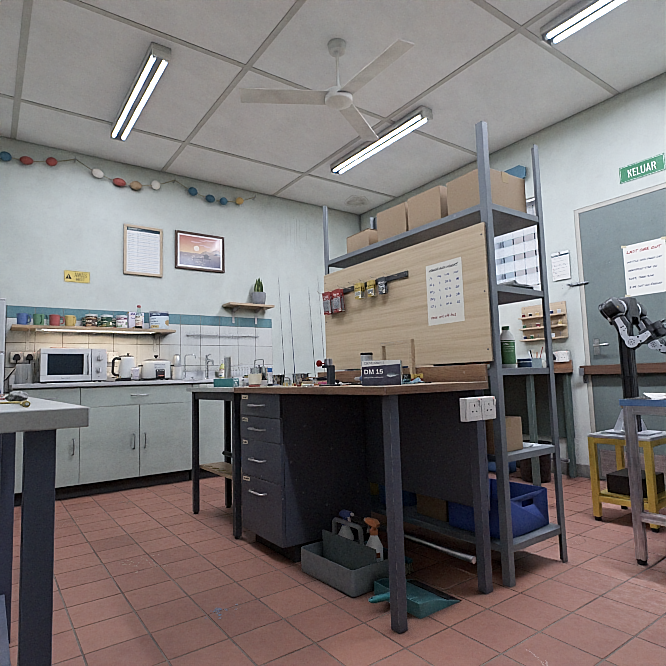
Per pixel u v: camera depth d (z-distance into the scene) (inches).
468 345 81.00
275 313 209.62
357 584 72.72
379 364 68.13
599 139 147.79
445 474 81.03
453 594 72.51
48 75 127.00
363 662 55.83
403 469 89.15
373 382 68.08
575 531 99.07
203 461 164.21
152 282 180.34
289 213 218.55
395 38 117.20
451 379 80.79
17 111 142.76
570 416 150.42
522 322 167.02
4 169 156.29
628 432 83.31
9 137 157.73
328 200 222.37
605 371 142.67
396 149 174.51
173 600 73.45
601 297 146.17
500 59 126.28
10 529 63.54
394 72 130.29
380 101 143.79
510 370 79.35
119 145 165.26
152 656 58.43
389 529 63.63
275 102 117.75
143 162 178.48
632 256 139.42
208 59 122.69
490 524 79.72
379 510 99.14
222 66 125.58
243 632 63.35
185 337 185.66
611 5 104.95
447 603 68.59
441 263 86.32
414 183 205.85
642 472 107.17
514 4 107.57
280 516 86.13
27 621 26.92
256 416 101.90
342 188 208.82
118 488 150.66
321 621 65.58
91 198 170.70
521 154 169.48
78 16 107.08
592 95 144.14
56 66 123.54
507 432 80.34
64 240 164.51
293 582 78.49
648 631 60.52
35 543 27.47
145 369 166.73
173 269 185.40
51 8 104.57
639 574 77.37
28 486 27.52
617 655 55.65
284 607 69.95
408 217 97.88
